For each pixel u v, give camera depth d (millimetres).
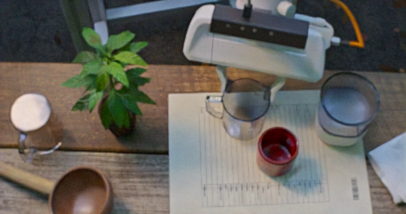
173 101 972
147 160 930
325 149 935
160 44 1935
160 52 1922
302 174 918
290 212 892
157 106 970
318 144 939
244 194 905
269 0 812
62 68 1001
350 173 918
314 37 846
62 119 960
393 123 955
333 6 1999
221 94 977
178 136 946
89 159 931
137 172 922
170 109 966
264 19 775
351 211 892
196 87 984
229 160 928
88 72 798
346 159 928
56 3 2009
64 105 971
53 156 933
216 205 898
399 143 919
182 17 1979
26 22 1978
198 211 894
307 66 867
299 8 1995
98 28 1796
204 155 932
